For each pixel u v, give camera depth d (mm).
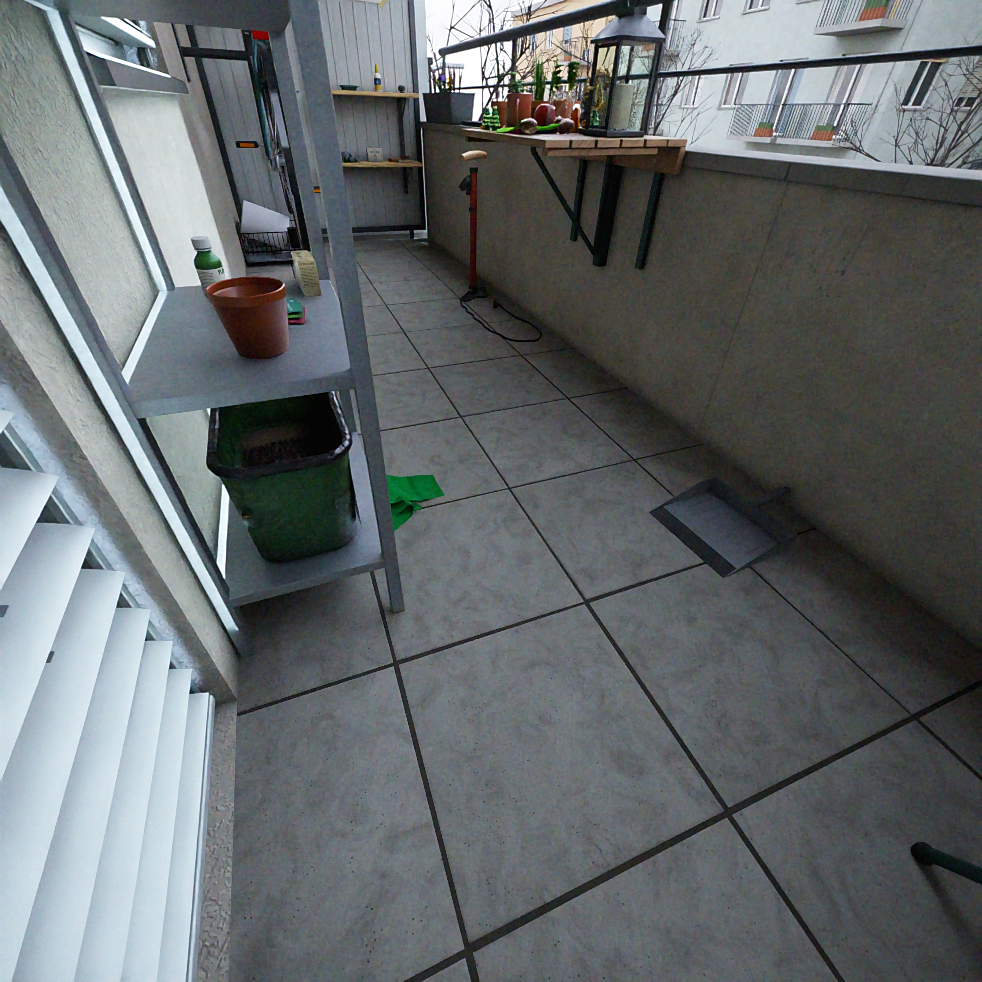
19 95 531
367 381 636
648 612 969
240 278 654
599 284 1788
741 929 597
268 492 728
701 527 1165
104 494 520
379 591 995
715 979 563
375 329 2168
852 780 734
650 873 638
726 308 1284
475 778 721
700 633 933
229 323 615
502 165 2318
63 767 388
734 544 1122
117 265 707
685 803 702
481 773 727
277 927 588
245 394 589
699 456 1418
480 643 904
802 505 1197
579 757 748
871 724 801
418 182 3485
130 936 457
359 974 558
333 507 799
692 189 1308
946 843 674
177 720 621
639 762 744
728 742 773
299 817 677
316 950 573
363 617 942
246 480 701
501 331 2191
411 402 1640
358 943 578
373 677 845
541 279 2192
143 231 811
